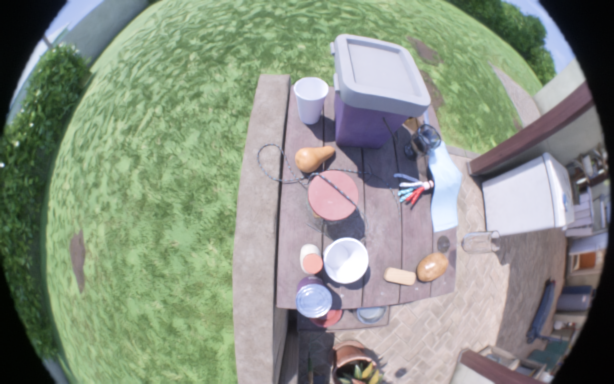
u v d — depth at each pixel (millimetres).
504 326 963
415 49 1742
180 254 1183
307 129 564
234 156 1332
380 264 480
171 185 1298
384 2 2164
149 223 1213
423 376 939
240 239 485
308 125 568
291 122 570
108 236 1174
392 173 536
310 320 853
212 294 1111
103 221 1212
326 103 588
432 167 484
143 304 1065
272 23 1786
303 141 555
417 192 483
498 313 1018
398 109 318
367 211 511
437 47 1793
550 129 374
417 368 971
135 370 866
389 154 550
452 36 2021
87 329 876
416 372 962
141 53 1847
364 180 533
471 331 1013
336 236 497
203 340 1039
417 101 296
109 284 1077
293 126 567
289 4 1966
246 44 1656
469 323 1034
